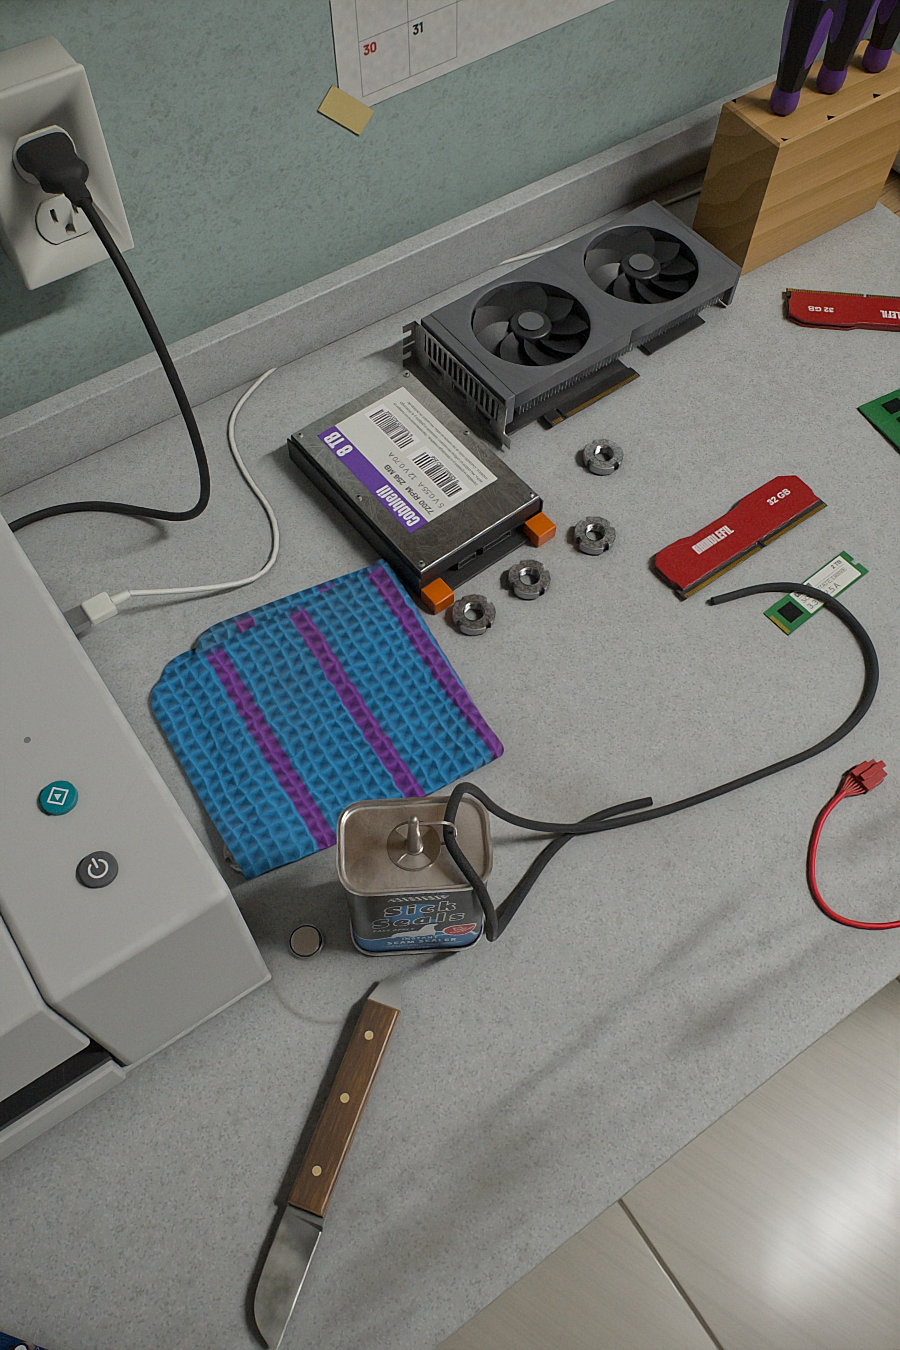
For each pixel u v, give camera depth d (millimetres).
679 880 631
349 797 644
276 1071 576
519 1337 1206
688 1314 1220
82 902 466
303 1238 532
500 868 633
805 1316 1222
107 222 651
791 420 806
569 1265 1241
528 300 817
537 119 843
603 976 604
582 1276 1236
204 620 713
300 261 809
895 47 1042
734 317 858
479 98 794
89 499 760
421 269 834
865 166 867
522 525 753
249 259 781
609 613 721
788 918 621
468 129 810
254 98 690
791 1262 1247
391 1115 567
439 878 521
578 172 864
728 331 850
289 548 742
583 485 773
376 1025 576
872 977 606
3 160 589
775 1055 585
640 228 855
